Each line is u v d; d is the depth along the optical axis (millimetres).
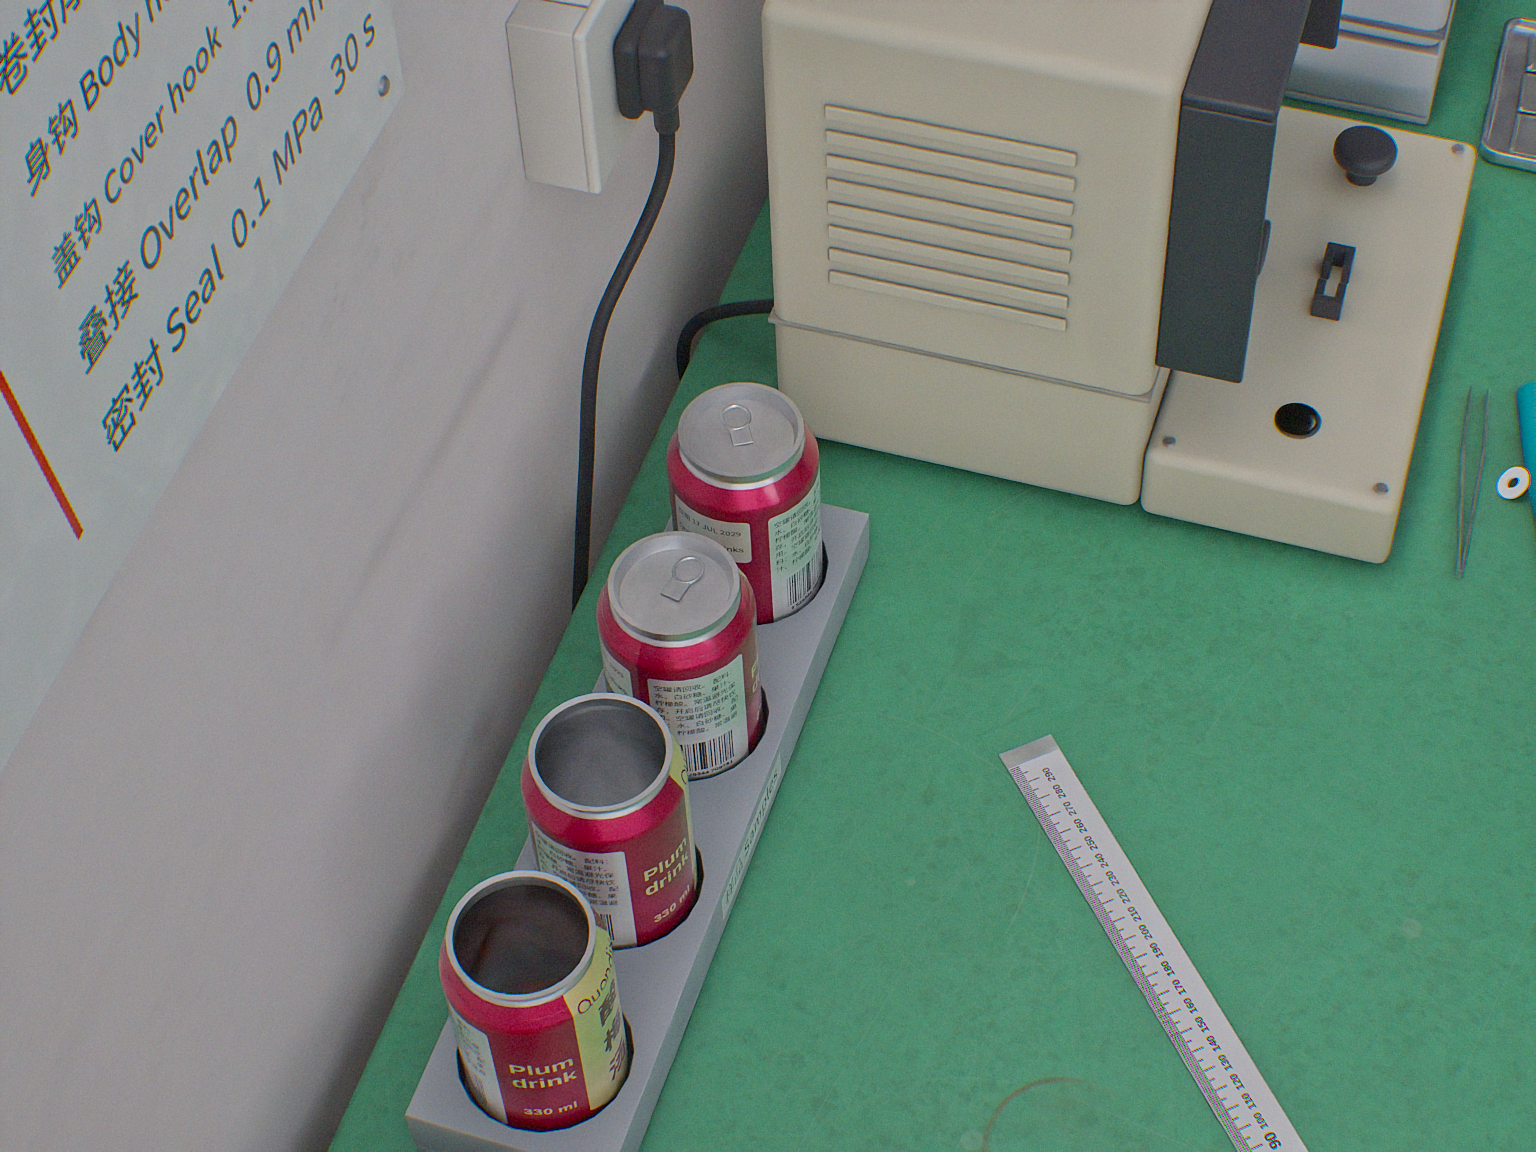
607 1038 1062
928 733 1234
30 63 728
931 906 1177
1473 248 1420
